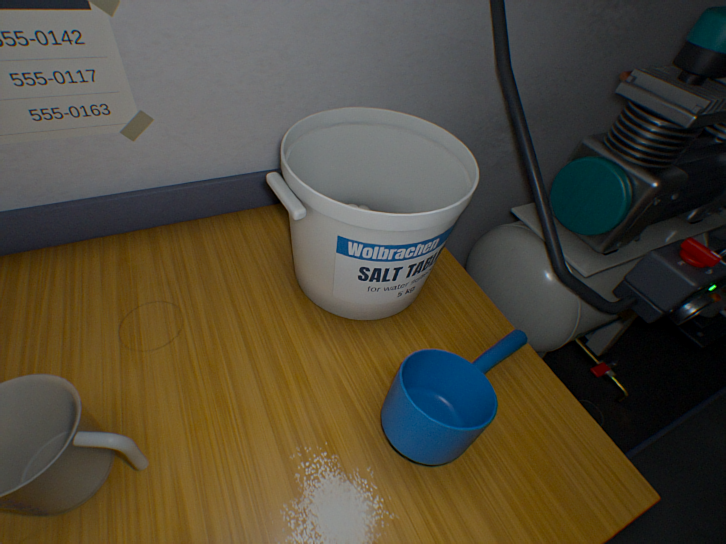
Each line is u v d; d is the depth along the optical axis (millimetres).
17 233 465
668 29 752
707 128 606
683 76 453
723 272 490
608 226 539
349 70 527
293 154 424
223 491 328
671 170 506
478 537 325
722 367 1015
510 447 381
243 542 306
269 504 326
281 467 346
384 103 591
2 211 449
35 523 300
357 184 535
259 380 401
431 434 304
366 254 367
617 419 879
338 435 371
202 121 491
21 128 412
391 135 482
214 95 474
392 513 331
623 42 724
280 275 505
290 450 357
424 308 492
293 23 455
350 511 328
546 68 686
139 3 381
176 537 303
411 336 460
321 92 533
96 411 362
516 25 593
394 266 384
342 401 395
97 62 399
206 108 481
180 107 467
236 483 334
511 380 433
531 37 622
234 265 508
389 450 367
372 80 553
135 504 315
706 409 1442
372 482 346
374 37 509
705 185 572
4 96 386
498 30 502
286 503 327
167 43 415
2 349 394
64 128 429
